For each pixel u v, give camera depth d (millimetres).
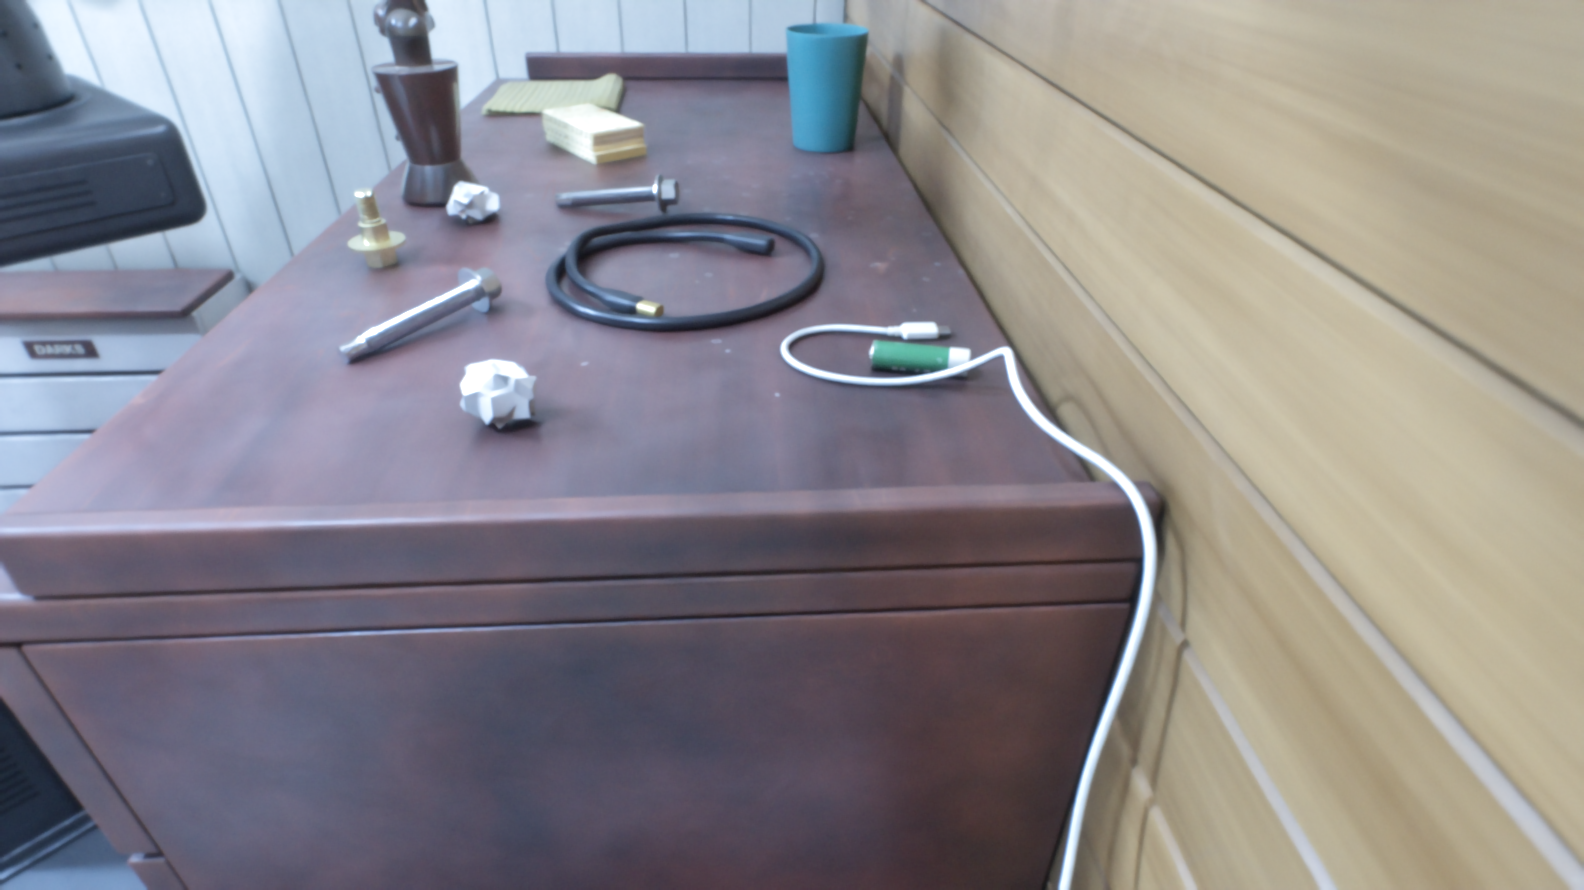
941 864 424
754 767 372
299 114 1161
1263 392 250
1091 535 310
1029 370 452
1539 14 162
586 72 1049
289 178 1206
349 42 1116
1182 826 304
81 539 283
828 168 746
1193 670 293
